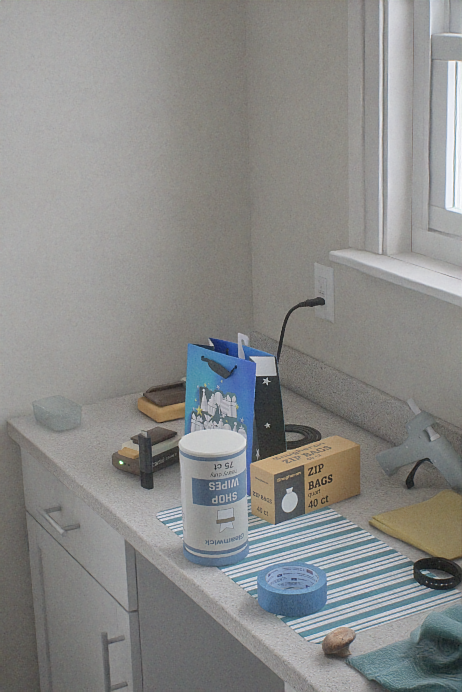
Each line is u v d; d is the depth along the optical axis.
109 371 2.833
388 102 2.385
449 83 2.327
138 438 2.343
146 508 2.278
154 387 2.728
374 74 2.388
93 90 2.657
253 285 2.950
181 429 2.639
